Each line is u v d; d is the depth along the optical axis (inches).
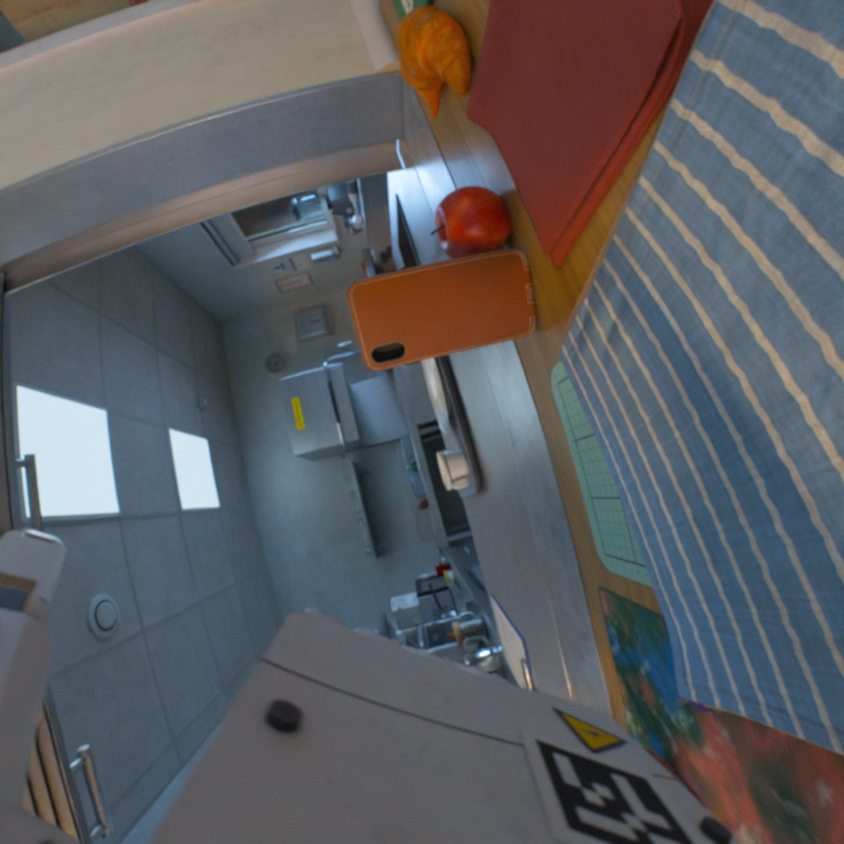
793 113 3.51
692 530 7.50
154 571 78.09
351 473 137.85
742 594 6.30
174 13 20.62
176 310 118.58
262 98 19.46
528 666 29.22
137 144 19.24
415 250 33.28
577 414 12.21
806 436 4.56
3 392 24.75
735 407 5.76
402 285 12.35
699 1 4.03
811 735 4.98
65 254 26.78
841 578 4.32
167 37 20.72
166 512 89.17
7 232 21.27
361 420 148.74
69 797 20.41
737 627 6.54
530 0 7.12
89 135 19.39
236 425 151.70
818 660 4.79
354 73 19.89
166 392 103.13
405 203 31.69
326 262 136.56
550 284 11.71
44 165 19.09
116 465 75.00
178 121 19.40
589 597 14.54
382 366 13.29
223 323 156.58
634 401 8.67
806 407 4.47
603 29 5.68
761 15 3.38
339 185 93.34
